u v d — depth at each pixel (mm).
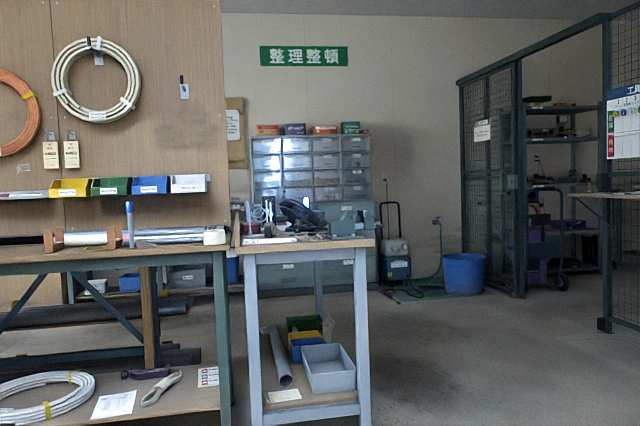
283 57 4808
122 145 2272
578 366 2673
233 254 4380
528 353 2895
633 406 2198
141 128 2283
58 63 2147
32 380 2137
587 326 3356
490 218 4661
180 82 2182
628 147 2933
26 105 2167
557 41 3506
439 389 2451
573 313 3677
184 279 4279
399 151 5064
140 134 2283
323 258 1915
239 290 4863
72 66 2218
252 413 1897
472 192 4894
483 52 5161
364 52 4945
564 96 5347
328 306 4159
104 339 3480
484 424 2090
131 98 2206
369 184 4811
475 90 4734
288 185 4620
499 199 5284
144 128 2285
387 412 2230
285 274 4566
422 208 5141
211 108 2331
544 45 3616
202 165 2339
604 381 2470
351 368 2151
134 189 2149
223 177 2358
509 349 2973
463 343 3111
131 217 1818
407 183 5098
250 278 1867
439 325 3507
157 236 2010
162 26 2274
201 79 2316
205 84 2320
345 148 4800
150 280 2368
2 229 2206
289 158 4713
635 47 5462
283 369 2167
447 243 5210
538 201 5018
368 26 4938
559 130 5099
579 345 2995
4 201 2201
